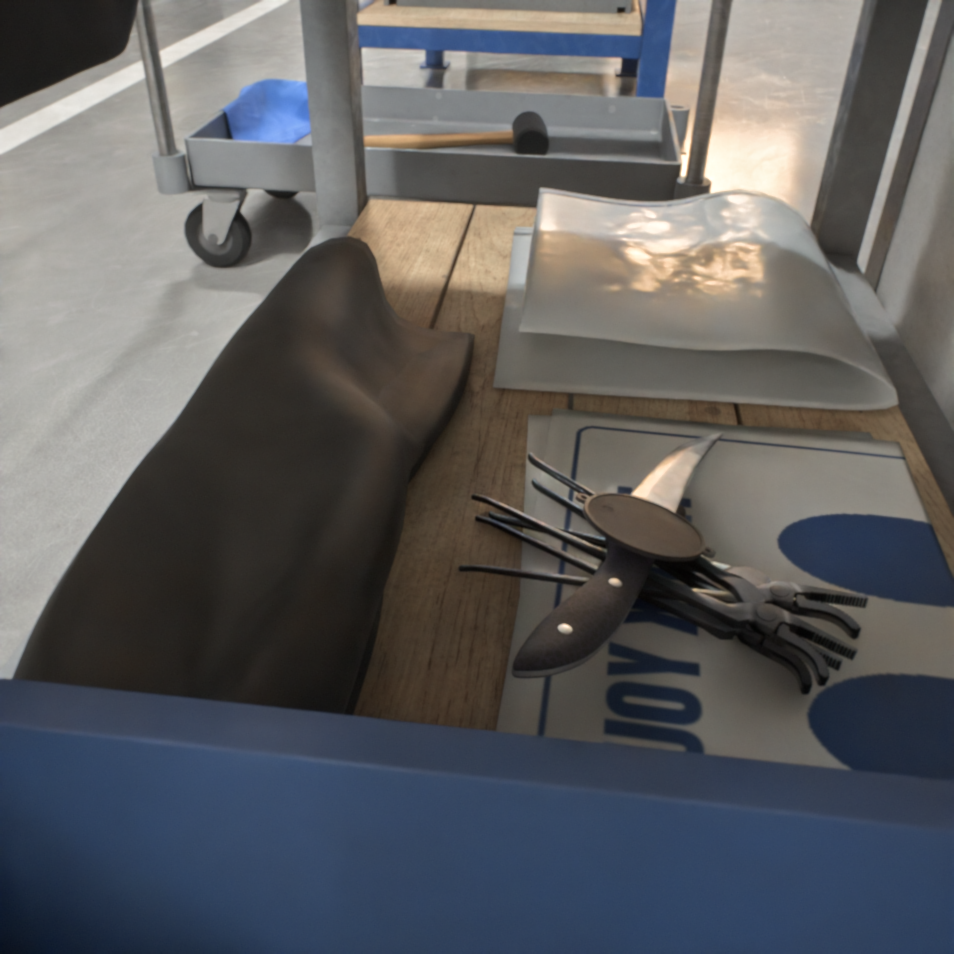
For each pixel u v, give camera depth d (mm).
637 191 1282
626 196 1288
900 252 1058
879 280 1121
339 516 480
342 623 433
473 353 797
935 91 992
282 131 1562
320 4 962
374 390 652
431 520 604
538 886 268
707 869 252
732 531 598
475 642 515
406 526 599
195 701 261
